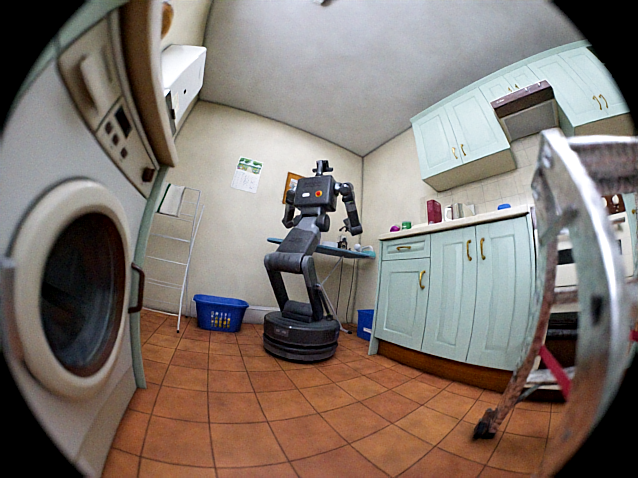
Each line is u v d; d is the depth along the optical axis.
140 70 0.160
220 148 1.802
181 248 1.531
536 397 0.248
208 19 0.683
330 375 0.886
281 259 1.069
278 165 2.117
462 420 0.368
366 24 0.835
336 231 2.380
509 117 0.709
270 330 1.083
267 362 0.956
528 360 0.205
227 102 1.805
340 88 1.604
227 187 1.812
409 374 0.870
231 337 1.242
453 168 1.184
